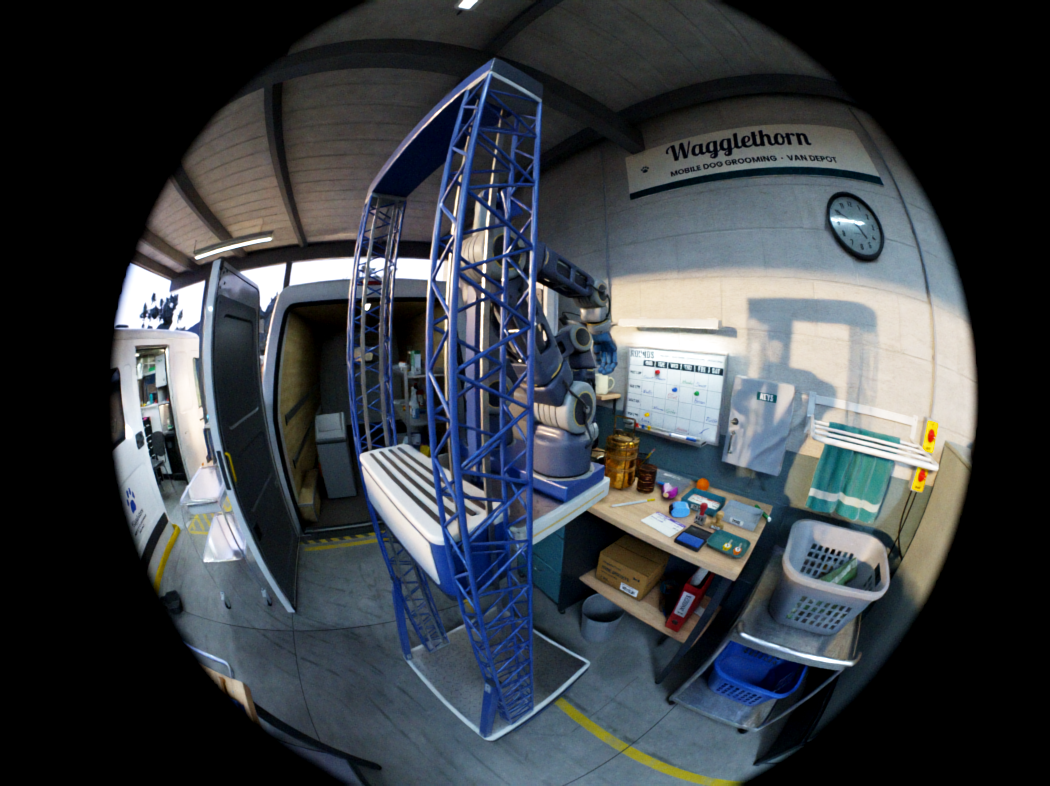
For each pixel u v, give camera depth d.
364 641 0.878
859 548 0.377
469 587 0.395
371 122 0.875
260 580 0.879
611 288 1.519
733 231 0.899
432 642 0.839
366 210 0.546
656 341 1.337
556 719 0.610
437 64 0.433
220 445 0.623
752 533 0.731
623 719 0.568
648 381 1.384
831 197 0.418
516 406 1.924
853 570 0.353
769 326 0.866
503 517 0.439
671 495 1.033
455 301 0.270
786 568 0.453
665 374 1.301
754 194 0.749
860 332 0.512
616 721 0.563
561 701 0.722
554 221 1.820
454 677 0.717
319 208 1.727
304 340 2.583
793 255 0.700
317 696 0.343
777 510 0.849
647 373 1.384
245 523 0.696
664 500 1.058
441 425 3.299
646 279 1.329
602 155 1.351
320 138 0.787
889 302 0.350
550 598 1.409
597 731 0.517
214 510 0.634
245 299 0.881
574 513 0.615
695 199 0.999
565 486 0.600
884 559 0.211
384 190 0.548
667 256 1.206
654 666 0.872
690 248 1.097
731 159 0.754
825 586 0.310
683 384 1.226
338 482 2.299
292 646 0.565
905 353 0.316
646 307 1.357
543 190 1.872
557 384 0.584
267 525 0.963
